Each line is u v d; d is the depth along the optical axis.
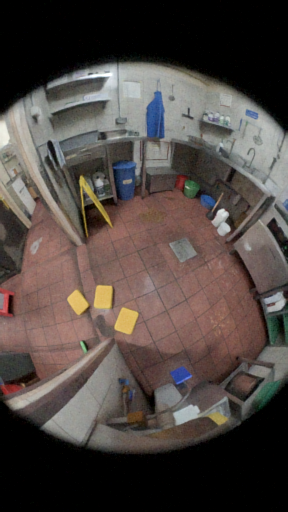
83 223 1.256
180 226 1.217
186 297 0.866
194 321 0.767
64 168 0.684
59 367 0.533
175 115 0.599
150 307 0.840
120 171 1.024
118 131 0.581
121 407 0.175
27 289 0.865
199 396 0.297
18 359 0.329
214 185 1.235
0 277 0.817
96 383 0.215
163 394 0.384
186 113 0.539
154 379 0.543
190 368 0.564
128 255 1.050
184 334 0.723
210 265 0.993
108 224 1.232
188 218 1.285
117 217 1.281
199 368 0.549
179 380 0.238
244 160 0.585
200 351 0.633
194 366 0.568
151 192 1.486
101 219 1.274
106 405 0.142
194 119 0.621
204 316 0.778
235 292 0.846
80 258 1.040
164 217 1.280
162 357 0.643
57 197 0.575
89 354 0.406
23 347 0.536
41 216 1.413
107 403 0.155
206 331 0.713
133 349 0.684
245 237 0.745
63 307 0.819
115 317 0.804
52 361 0.551
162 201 1.432
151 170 1.280
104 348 0.472
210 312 0.788
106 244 1.108
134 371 0.588
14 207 0.889
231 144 0.591
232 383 0.263
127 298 0.875
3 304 0.603
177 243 1.110
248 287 0.851
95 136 0.566
